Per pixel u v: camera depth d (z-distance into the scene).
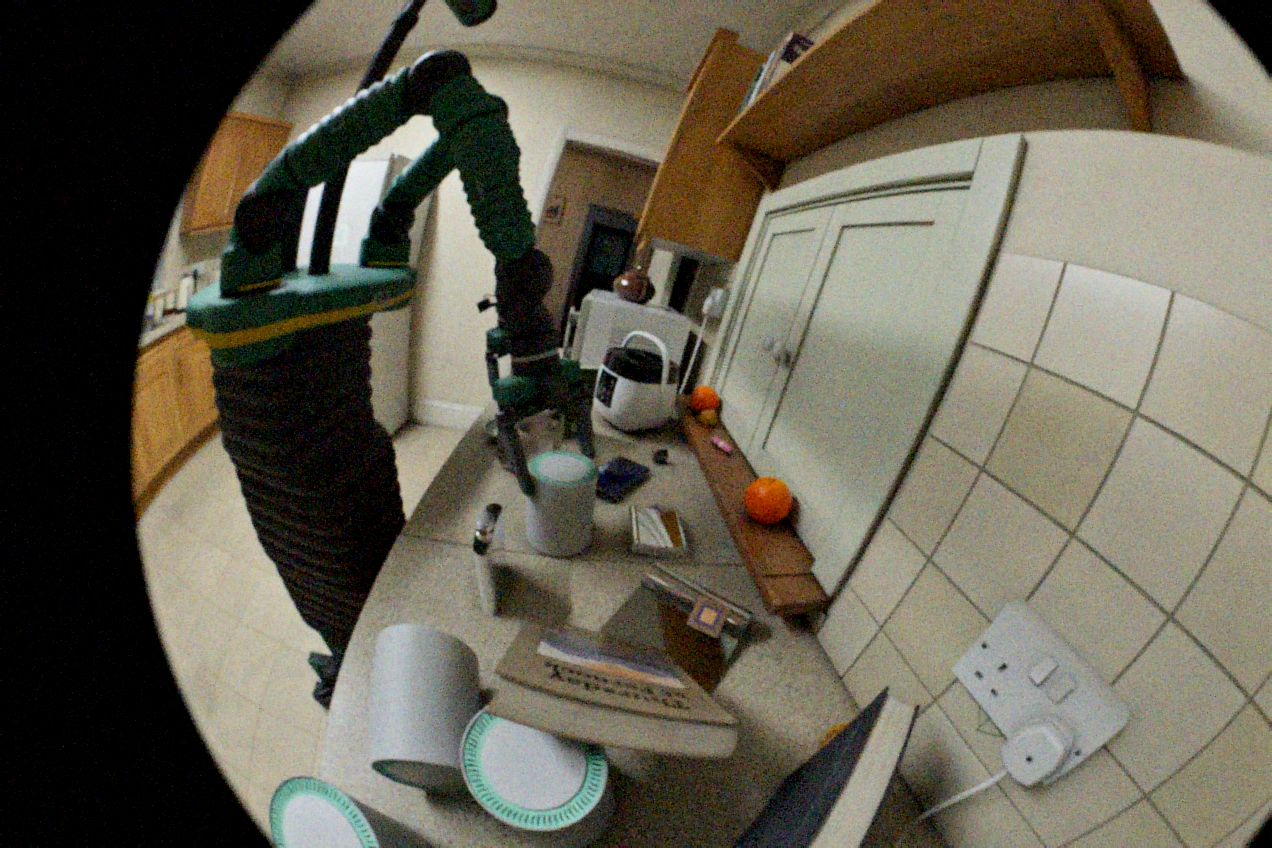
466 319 1.833
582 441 0.503
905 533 0.395
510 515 0.497
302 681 0.384
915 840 0.224
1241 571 0.092
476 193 0.264
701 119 0.811
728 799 0.251
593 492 0.480
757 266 0.934
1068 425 0.244
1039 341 0.274
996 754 0.224
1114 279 0.201
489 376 0.611
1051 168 0.245
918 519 0.380
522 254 0.320
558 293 4.169
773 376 0.760
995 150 0.292
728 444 0.870
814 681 0.422
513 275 0.322
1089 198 0.214
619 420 0.870
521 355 0.368
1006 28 0.165
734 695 0.371
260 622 0.362
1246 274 0.087
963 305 0.346
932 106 0.392
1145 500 0.176
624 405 0.852
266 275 0.146
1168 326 0.161
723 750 0.191
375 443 0.496
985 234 0.318
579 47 1.166
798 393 0.679
